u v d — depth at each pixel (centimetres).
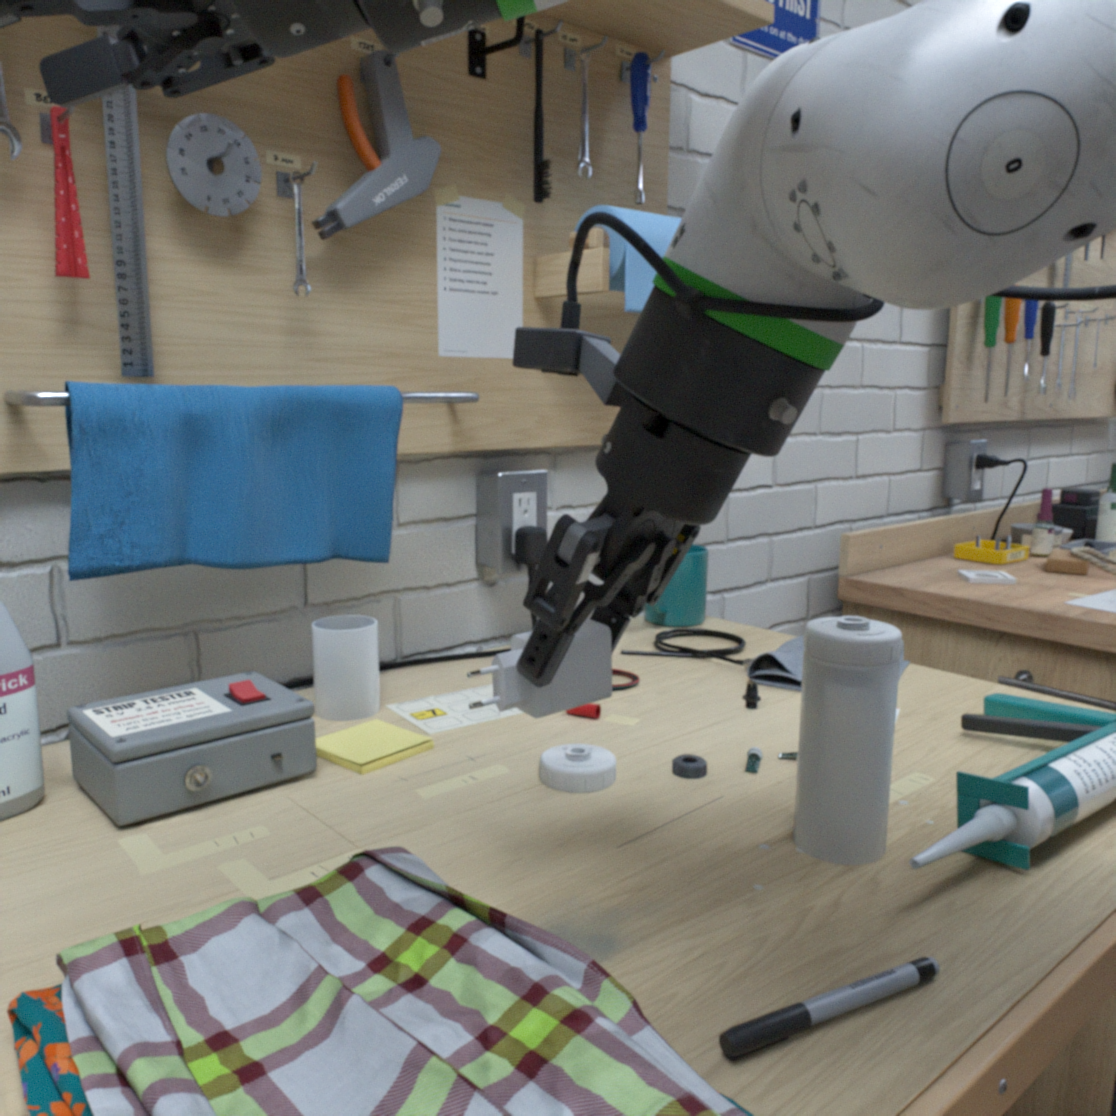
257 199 86.4
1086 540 180.2
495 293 105.1
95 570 74.9
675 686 98.1
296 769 73.4
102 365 79.8
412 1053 39.2
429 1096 37.6
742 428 47.3
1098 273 207.7
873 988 47.3
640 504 50.1
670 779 74.9
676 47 114.0
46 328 76.7
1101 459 232.9
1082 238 33.4
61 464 78.8
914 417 171.7
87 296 78.3
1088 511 193.5
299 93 87.6
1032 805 60.4
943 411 173.9
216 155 80.2
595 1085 38.0
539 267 107.4
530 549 106.3
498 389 107.3
